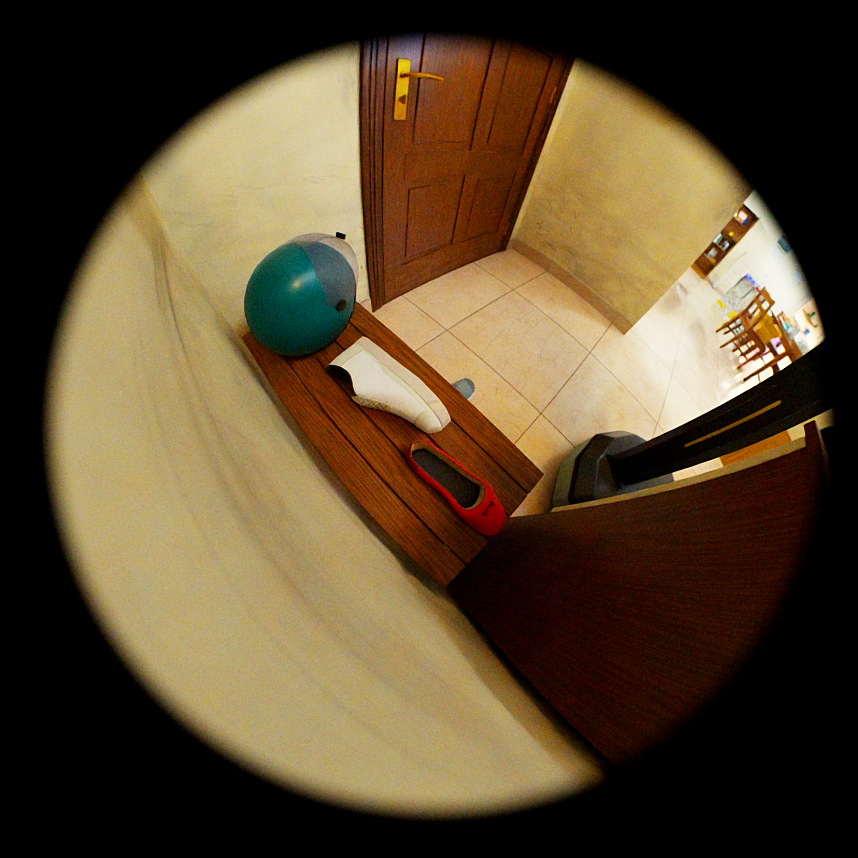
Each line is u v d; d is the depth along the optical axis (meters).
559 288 1.533
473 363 1.168
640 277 1.131
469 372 1.146
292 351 0.486
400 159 0.614
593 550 0.338
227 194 0.366
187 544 0.050
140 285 0.095
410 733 0.052
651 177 0.677
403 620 0.168
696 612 0.120
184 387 0.113
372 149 0.520
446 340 1.200
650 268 1.045
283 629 0.060
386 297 1.213
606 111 0.540
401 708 0.064
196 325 0.219
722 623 0.090
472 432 0.545
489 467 0.521
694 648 0.096
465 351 1.189
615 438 0.819
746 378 1.712
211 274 0.501
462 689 0.117
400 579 0.301
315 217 0.619
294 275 0.377
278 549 0.104
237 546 0.075
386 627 0.132
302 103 0.280
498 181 0.989
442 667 0.133
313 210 0.593
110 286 0.056
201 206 0.338
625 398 1.238
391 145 0.546
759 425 0.284
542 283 1.520
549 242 1.424
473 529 0.465
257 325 0.407
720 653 0.073
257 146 0.315
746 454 1.015
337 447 0.496
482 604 0.474
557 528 0.506
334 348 0.583
